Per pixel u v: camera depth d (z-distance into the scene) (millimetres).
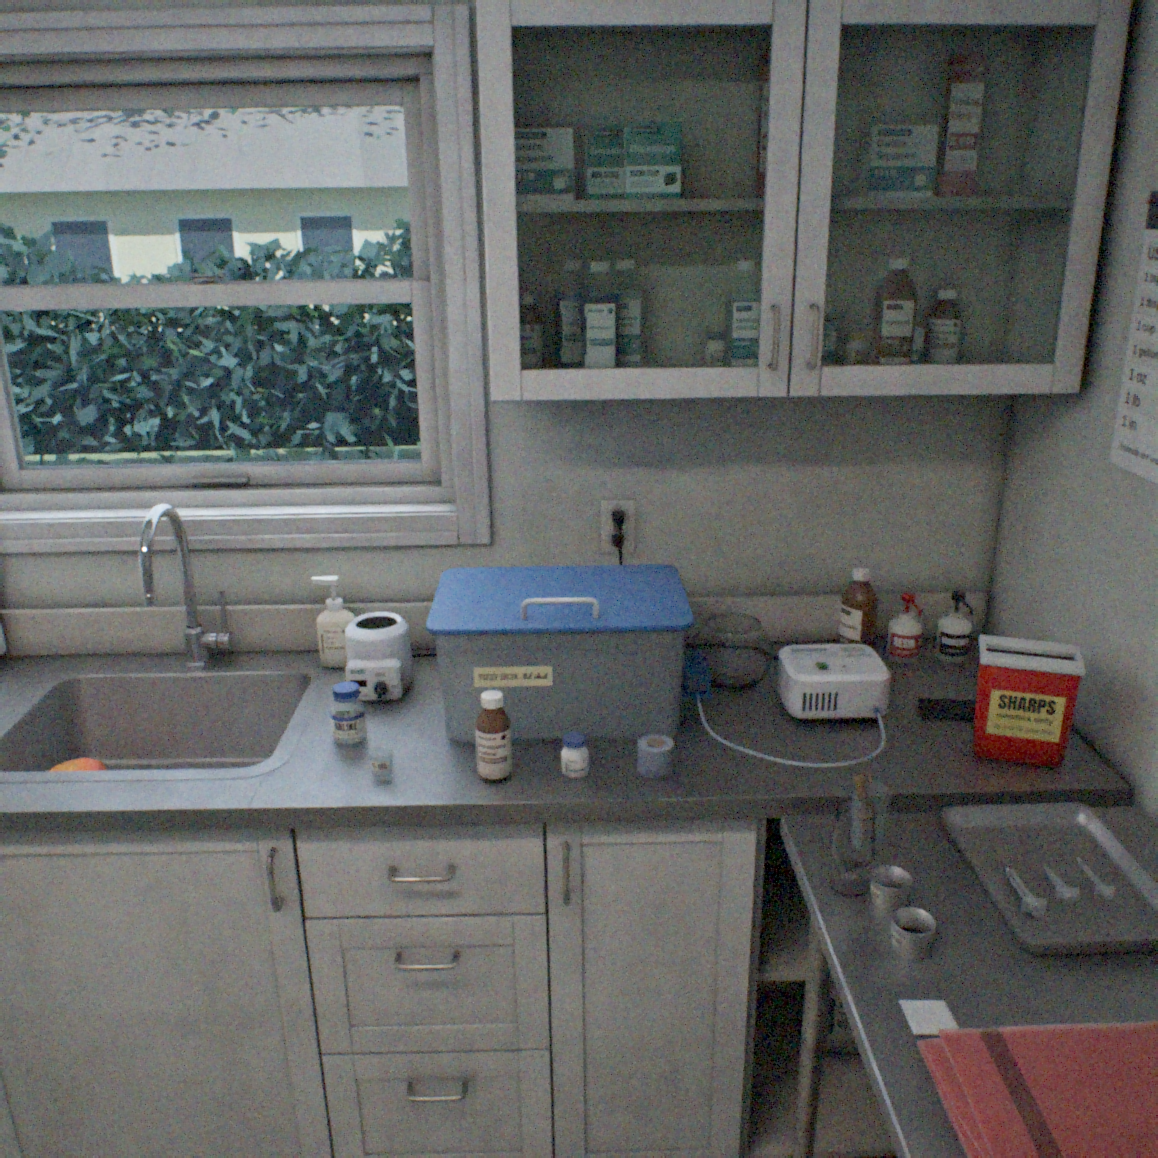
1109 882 1401
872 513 2137
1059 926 1317
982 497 2131
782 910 1983
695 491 2114
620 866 1680
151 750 2106
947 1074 1076
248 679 2069
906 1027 1163
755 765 1703
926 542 2161
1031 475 1992
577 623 1706
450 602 1805
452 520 2112
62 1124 1834
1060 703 1636
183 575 2046
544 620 1720
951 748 1747
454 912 1703
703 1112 1854
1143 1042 1104
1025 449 2016
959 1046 1105
